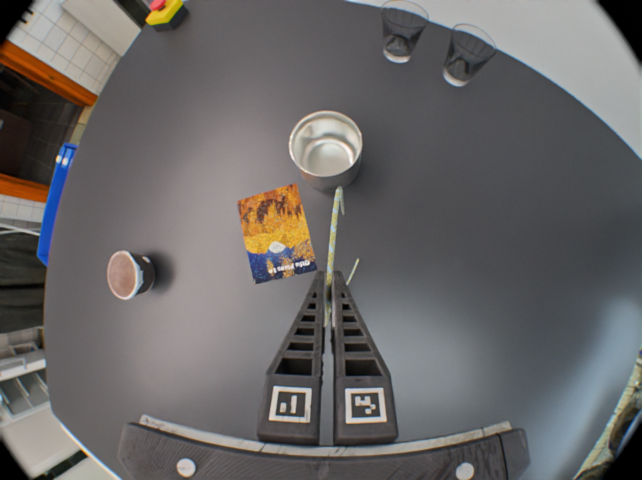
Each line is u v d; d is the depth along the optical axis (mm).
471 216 352
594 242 316
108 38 1170
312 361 89
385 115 374
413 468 52
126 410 405
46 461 534
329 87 386
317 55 392
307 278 375
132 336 407
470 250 350
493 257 345
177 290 398
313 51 393
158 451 54
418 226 361
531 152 342
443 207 358
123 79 448
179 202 405
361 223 370
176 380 392
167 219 407
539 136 340
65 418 437
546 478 285
